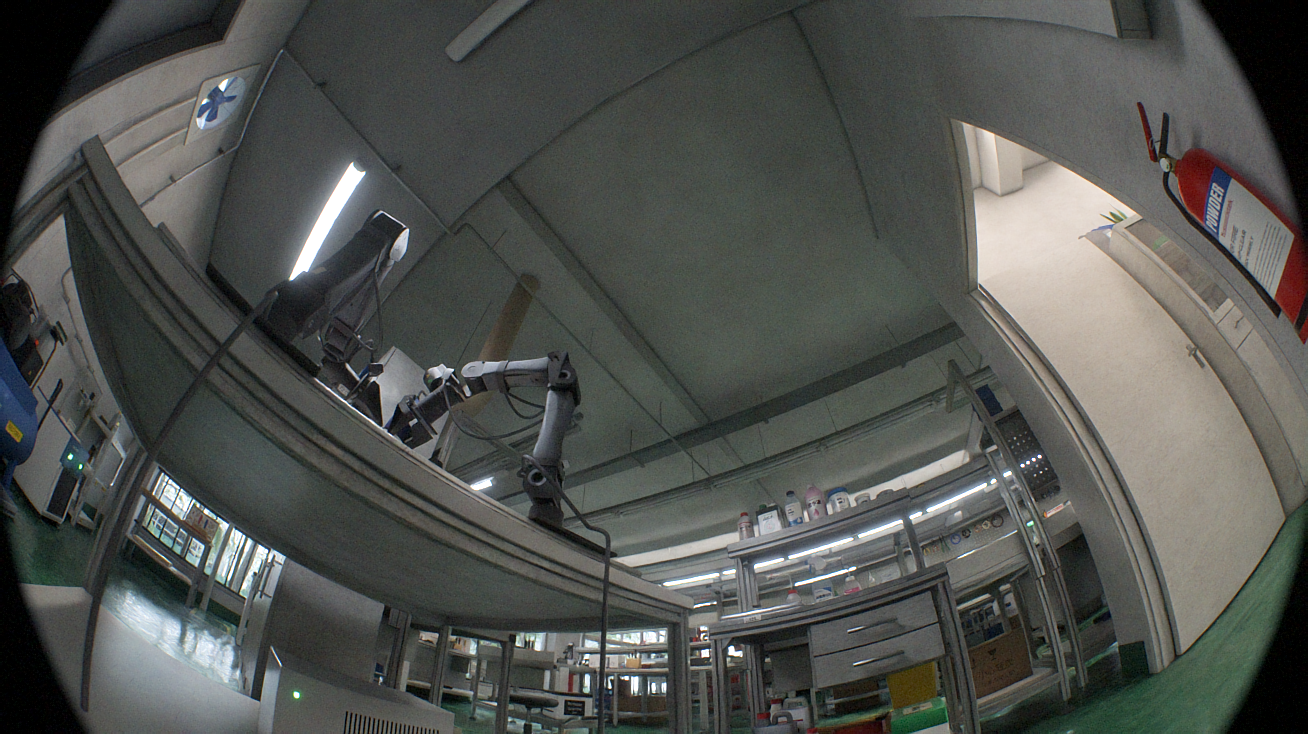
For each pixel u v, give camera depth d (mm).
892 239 2337
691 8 1155
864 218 2535
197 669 467
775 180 2383
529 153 1669
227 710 237
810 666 1434
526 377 883
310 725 295
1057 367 1046
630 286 3045
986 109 718
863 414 4257
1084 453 840
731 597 8215
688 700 607
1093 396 872
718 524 6373
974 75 662
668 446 4041
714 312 3233
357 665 817
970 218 1288
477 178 1738
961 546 3189
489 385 887
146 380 229
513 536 461
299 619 722
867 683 3002
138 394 254
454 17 1076
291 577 768
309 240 1747
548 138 1619
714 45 1719
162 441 109
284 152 1337
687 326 3343
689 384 3866
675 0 1126
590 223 2640
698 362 3651
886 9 805
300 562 758
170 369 218
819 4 1185
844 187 2371
